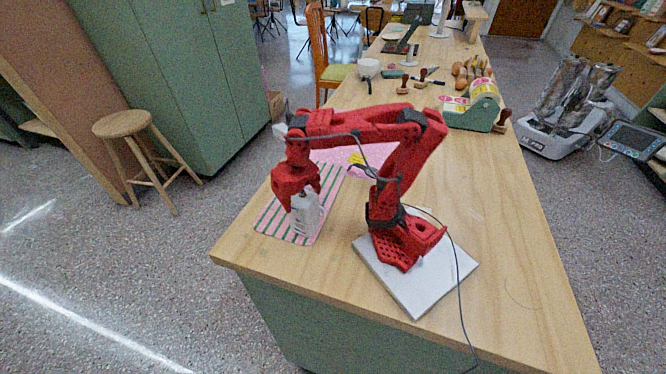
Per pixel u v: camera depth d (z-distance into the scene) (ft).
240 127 6.695
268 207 1.725
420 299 1.223
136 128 4.433
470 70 3.268
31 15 3.741
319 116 0.996
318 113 1.016
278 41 15.893
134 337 3.782
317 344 2.177
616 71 5.348
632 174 6.379
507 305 1.245
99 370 3.488
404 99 2.950
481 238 1.533
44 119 4.288
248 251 1.481
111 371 3.478
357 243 1.458
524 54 13.558
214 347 3.678
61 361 3.568
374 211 1.232
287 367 3.495
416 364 1.655
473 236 1.544
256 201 1.774
